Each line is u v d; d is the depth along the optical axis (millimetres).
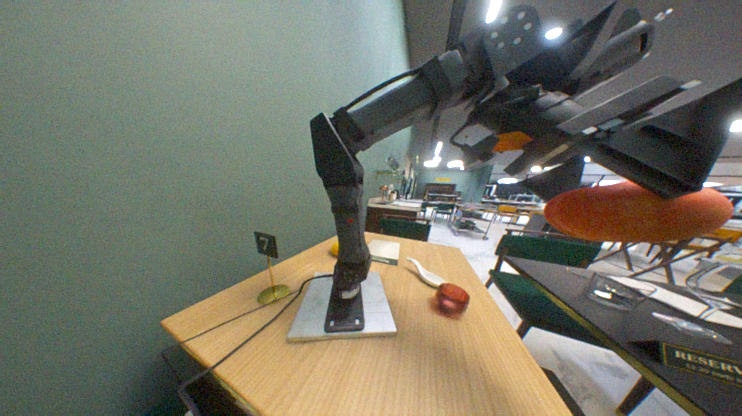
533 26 133
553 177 185
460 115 2864
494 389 195
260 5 366
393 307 323
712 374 221
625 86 1936
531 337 855
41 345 217
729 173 4779
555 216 150
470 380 203
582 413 537
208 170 343
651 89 106
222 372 196
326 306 302
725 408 189
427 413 170
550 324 558
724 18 1195
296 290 358
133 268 277
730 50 1430
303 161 594
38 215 198
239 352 220
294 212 608
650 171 103
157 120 267
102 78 217
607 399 603
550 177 186
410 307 326
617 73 146
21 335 204
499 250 908
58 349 229
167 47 260
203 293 384
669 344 240
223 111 345
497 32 139
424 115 203
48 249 208
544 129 150
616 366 728
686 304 383
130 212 261
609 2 1140
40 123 189
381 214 1398
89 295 243
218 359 210
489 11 1238
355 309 289
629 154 106
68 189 212
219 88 331
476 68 156
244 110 381
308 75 532
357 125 193
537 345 810
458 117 2941
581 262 774
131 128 246
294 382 190
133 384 307
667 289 457
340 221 251
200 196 340
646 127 106
